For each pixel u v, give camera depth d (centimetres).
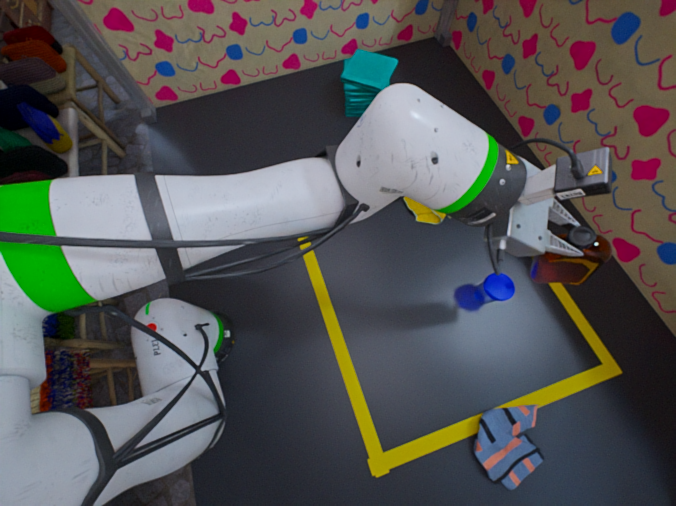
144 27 88.6
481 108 108.7
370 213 40.3
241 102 112.1
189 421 42.7
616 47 69.1
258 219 33.0
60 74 178.5
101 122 192.2
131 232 25.7
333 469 66.9
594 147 81.0
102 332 149.1
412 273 84.6
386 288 83.0
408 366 75.0
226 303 82.1
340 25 107.9
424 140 27.4
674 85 61.7
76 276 24.3
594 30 72.2
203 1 87.9
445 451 67.8
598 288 81.9
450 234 89.1
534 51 88.7
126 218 25.5
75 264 23.9
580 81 79.0
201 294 83.2
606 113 75.5
